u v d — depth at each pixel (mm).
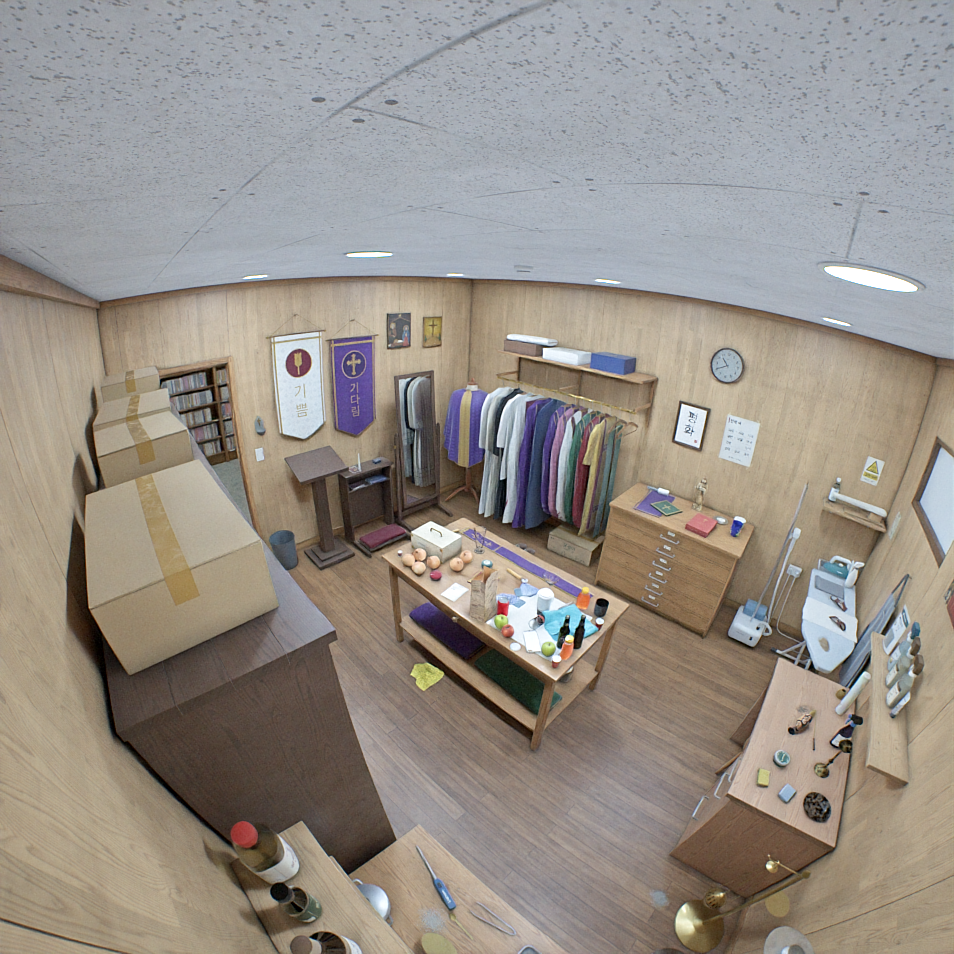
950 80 79
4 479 352
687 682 2863
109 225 384
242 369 3239
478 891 987
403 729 2473
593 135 258
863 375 2376
